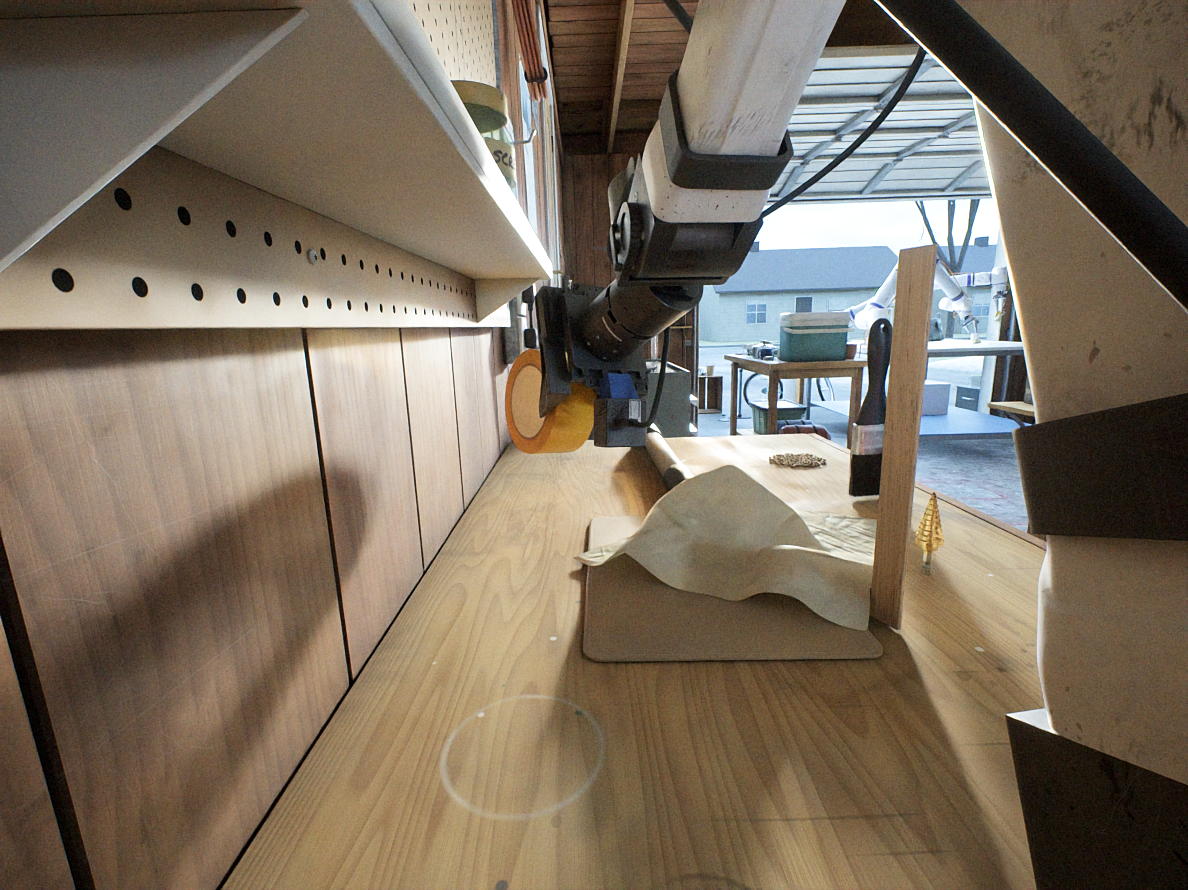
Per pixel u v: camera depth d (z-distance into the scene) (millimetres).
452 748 302
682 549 518
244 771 252
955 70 67
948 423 4587
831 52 2533
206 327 198
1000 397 5073
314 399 328
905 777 274
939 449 4675
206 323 198
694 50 259
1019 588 458
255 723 262
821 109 3085
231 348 252
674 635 399
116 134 109
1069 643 91
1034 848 99
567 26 2990
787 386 6517
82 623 175
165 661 208
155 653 203
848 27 3729
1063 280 97
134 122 109
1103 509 86
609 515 665
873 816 253
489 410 909
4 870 150
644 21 2964
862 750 292
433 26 524
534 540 594
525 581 499
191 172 192
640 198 334
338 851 244
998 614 420
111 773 184
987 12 108
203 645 228
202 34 105
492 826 254
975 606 432
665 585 476
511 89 1341
